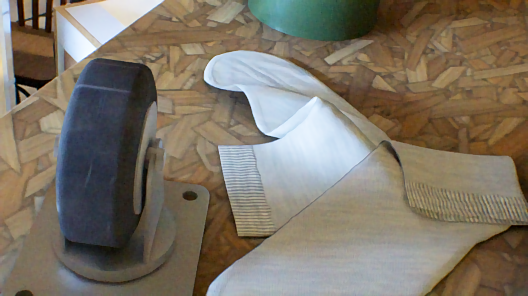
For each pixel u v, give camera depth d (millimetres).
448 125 480
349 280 355
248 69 499
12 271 332
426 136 466
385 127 469
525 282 372
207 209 385
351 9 543
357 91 499
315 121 420
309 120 422
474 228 397
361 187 402
